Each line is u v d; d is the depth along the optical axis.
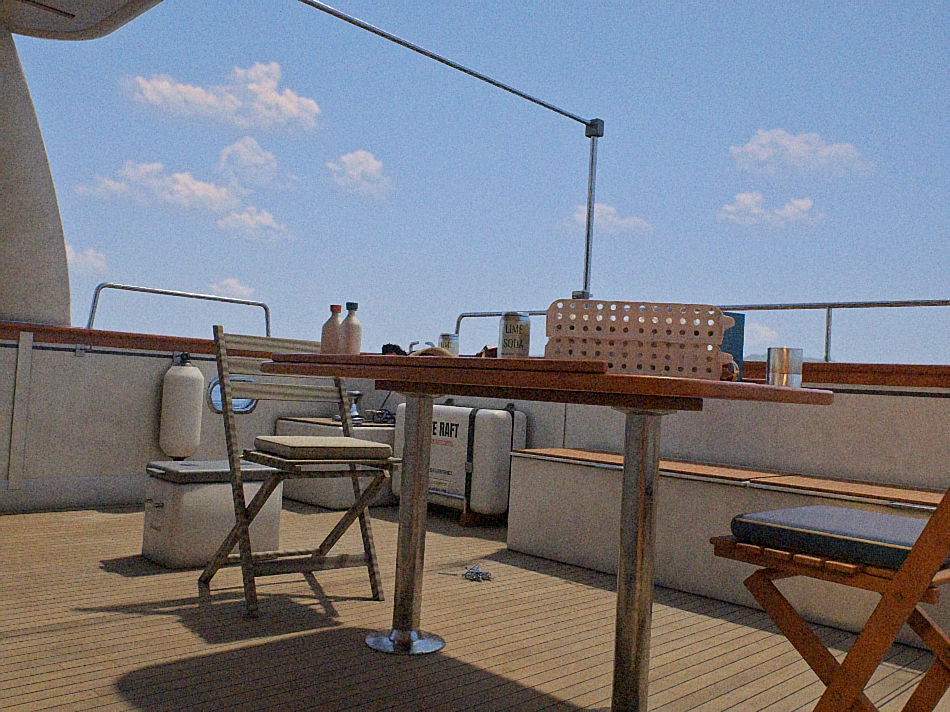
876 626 1.220
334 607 2.584
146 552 3.105
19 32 3.540
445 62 3.495
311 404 5.093
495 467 4.144
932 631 1.537
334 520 4.163
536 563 3.411
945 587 2.457
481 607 2.683
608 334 1.572
